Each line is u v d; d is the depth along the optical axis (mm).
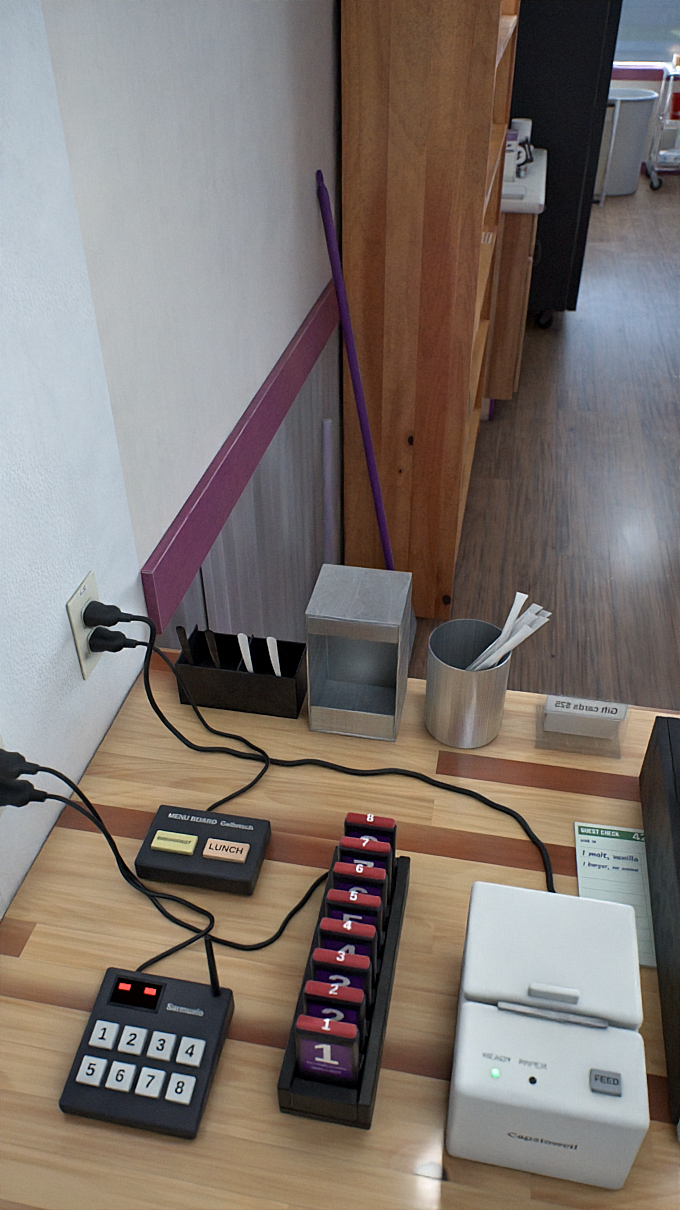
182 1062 782
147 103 1074
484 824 1025
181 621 1370
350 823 878
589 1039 702
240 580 1696
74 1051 820
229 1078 800
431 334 2306
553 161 4346
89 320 988
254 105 1478
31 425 891
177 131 1173
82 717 1082
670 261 5885
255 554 1753
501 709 1110
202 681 1155
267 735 1141
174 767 1098
